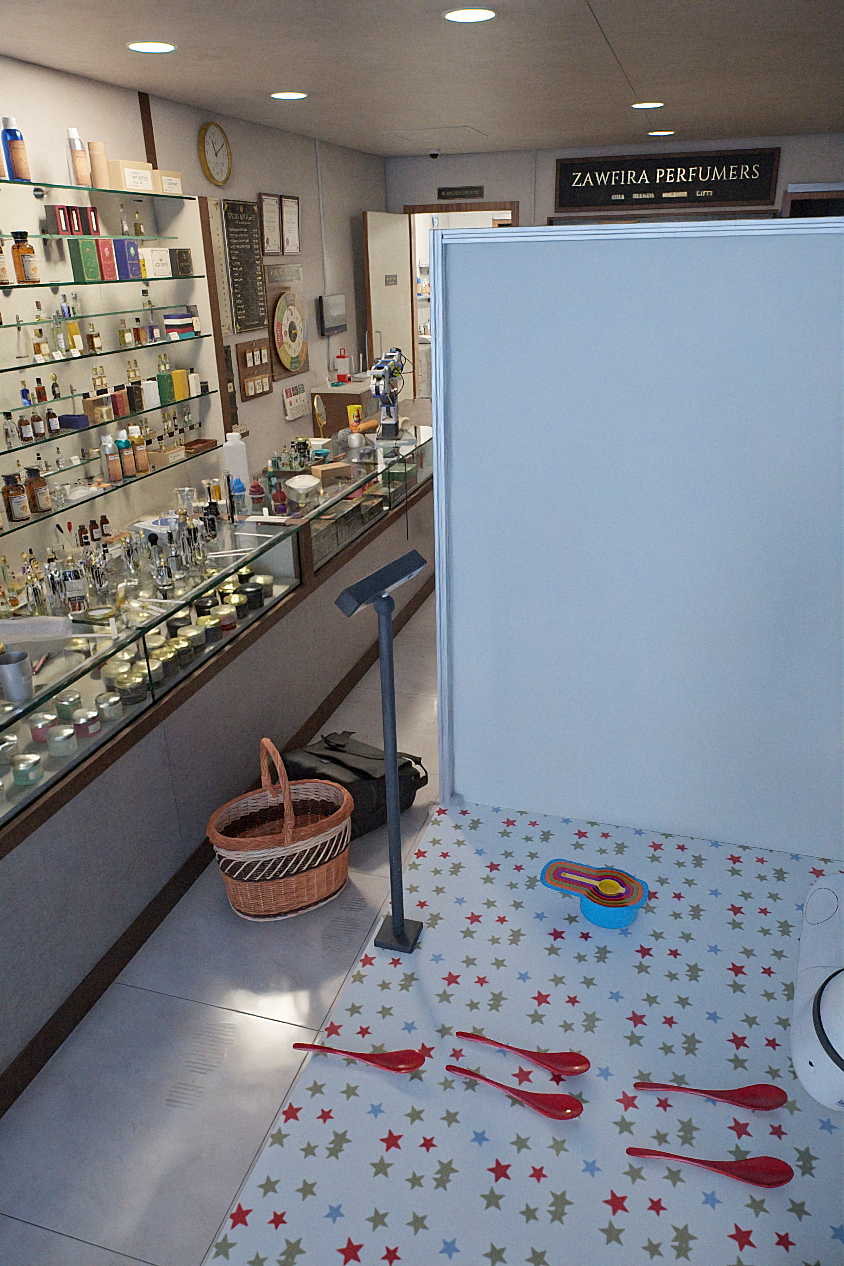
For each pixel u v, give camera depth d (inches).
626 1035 45.73
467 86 175.25
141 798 94.81
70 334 149.53
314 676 137.41
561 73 164.57
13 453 149.85
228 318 211.68
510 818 63.45
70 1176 73.02
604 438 52.12
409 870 58.35
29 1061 81.08
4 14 116.80
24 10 115.17
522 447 53.79
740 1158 39.43
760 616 53.49
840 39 142.51
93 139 161.61
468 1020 46.85
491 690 61.09
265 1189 38.60
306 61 149.30
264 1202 38.07
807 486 49.81
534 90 181.37
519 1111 41.83
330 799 107.36
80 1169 73.57
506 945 51.85
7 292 145.13
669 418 50.59
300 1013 88.22
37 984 81.41
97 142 150.64
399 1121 41.48
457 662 61.02
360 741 137.28
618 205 285.50
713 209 278.81
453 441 54.94
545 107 203.25
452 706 62.54
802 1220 36.87
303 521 128.67
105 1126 77.17
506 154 289.78
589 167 283.65
